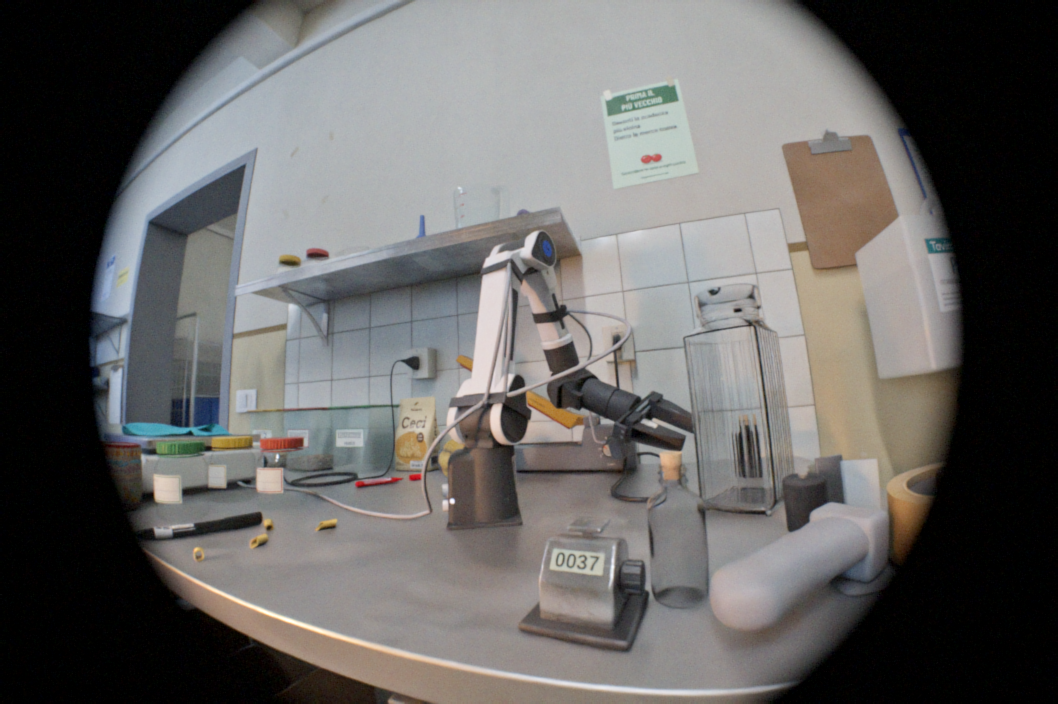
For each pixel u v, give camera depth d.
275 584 0.278
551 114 1.042
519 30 1.129
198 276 2.810
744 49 0.889
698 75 0.921
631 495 0.547
